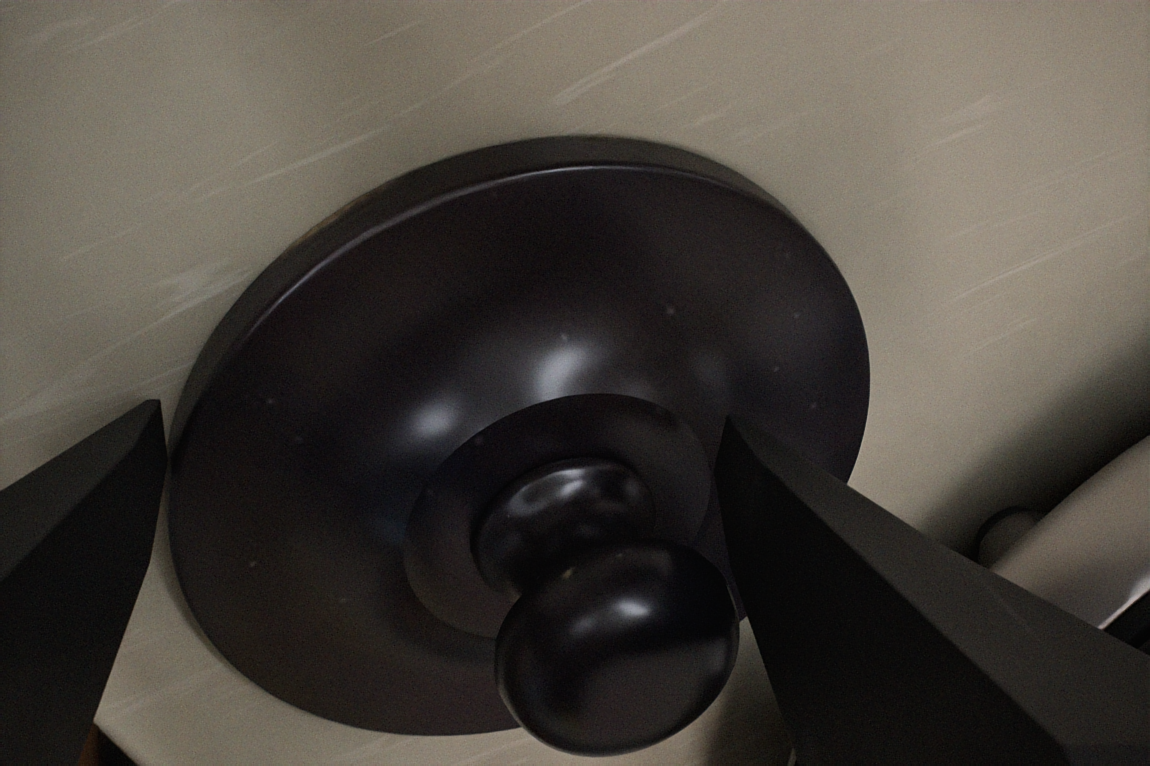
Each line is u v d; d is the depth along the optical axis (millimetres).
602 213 156
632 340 167
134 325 154
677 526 184
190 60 137
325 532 171
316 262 148
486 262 155
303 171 149
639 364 168
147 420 148
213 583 171
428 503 166
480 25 146
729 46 158
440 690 199
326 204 153
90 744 661
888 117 172
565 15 148
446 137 153
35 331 150
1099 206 196
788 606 145
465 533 171
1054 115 182
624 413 168
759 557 153
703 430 177
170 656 187
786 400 186
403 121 150
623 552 150
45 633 121
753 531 154
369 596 179
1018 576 205
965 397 212
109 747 636
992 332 204
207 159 144
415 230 149
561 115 156
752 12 156
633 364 167
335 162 150
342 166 150
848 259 185
